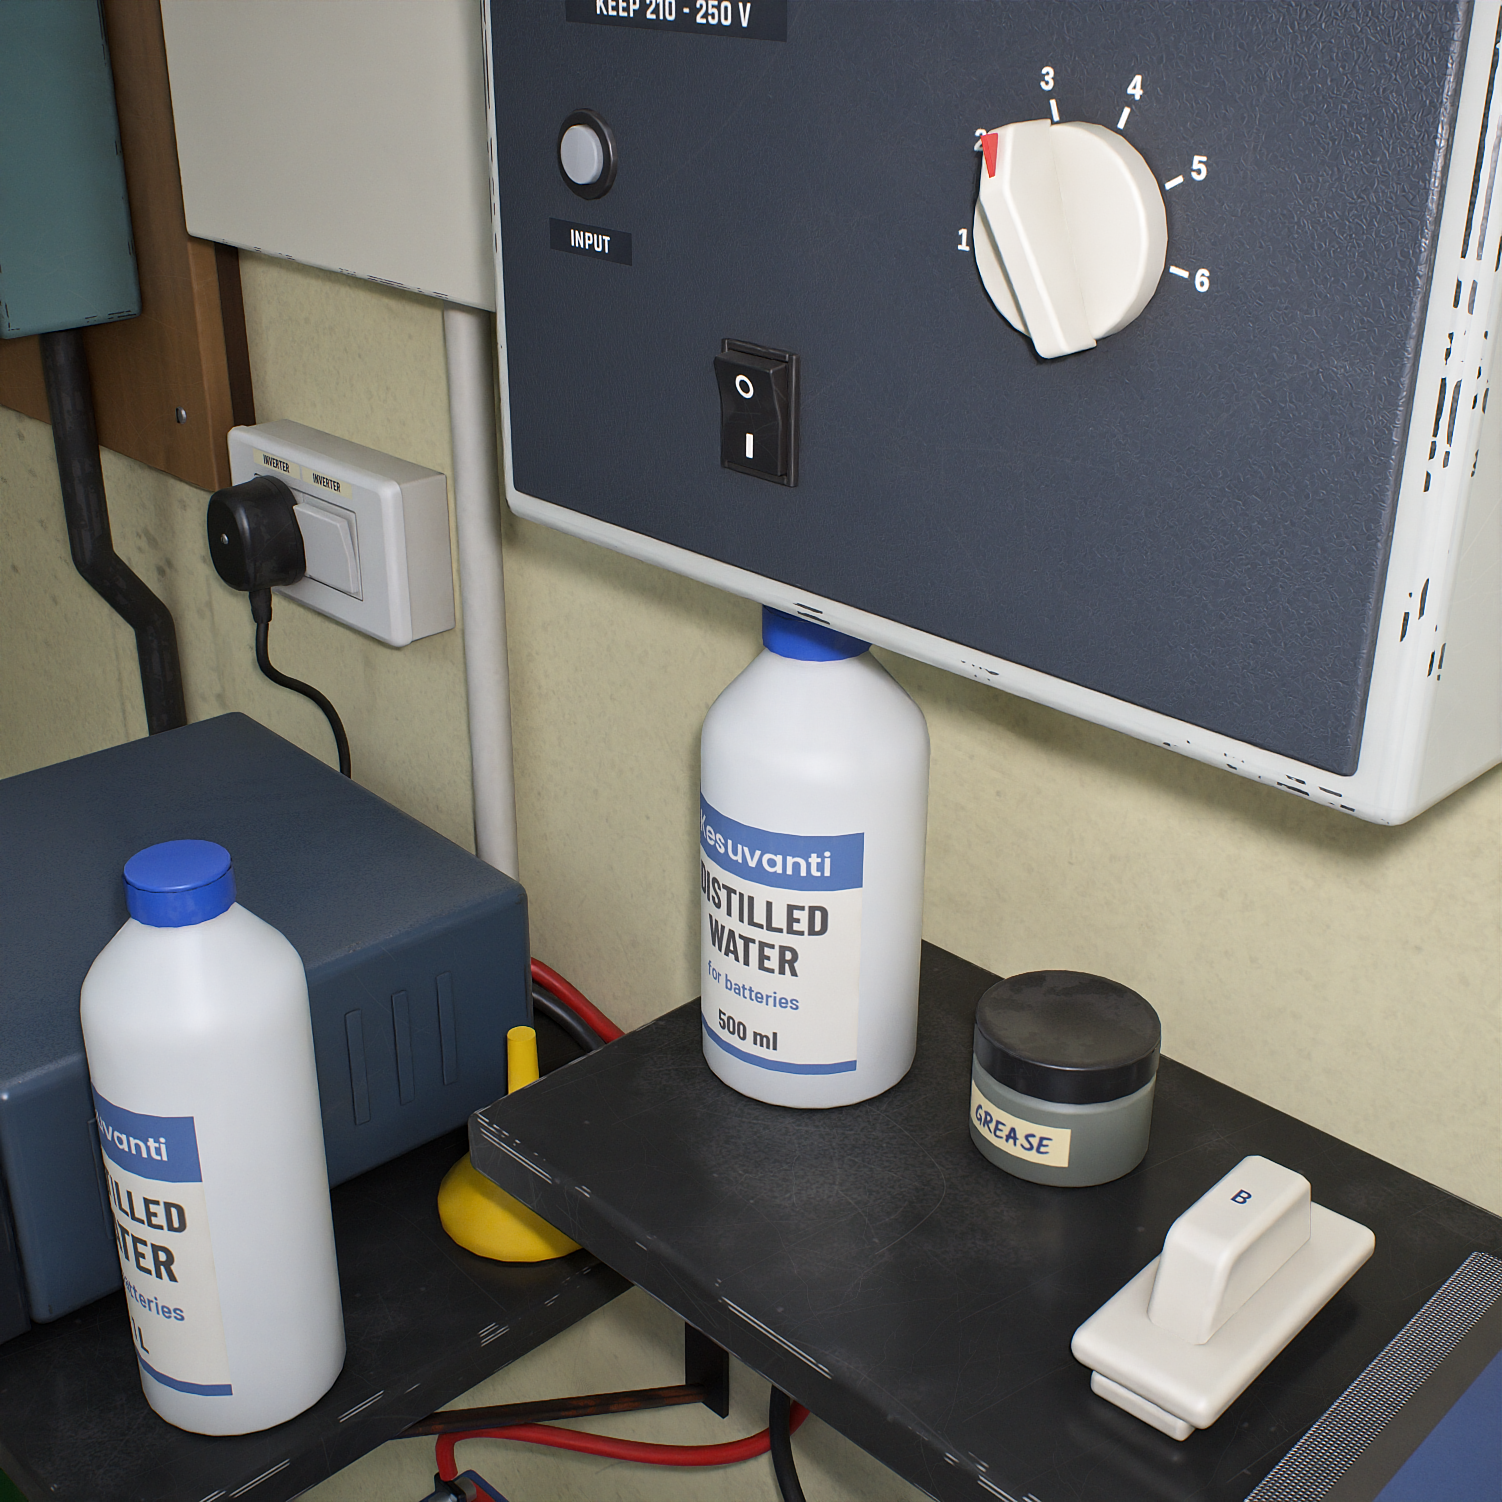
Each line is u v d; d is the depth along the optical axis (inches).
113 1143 28.10
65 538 52.23
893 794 26.05
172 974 27.07
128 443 44.84
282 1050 27.93
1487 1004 25.17
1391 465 15.63
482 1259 33.84
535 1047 33.68
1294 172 15.46
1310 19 14.99
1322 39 14.97
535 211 22.32
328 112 31.83
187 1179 27.86
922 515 19.42
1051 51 16.74
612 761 37.37
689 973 37.63
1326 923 26.60
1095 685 18.48
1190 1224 22.47
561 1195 26.46
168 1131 27.50
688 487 21.84
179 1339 29.19
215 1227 28.28
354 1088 34.35
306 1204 29.24
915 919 27.52
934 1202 25.98
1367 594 16.12
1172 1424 21.98
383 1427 30.99
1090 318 16.82
